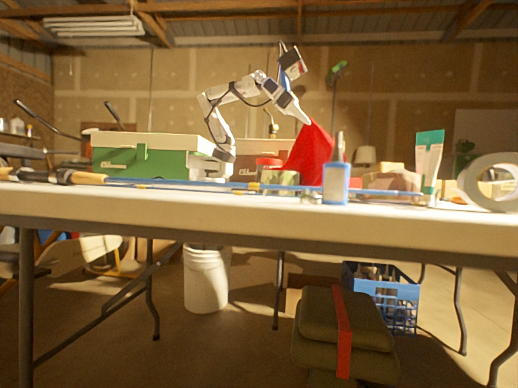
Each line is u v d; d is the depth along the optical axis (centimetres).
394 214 29.7
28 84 425.2
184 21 415.1
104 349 101.5
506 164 37.7
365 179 44.8
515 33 376.7
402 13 369.5
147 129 448.4
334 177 34.1
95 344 104.2
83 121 464.6
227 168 59.6
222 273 135.4
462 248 28.8
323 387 72.4
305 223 30.9
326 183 34.7
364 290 123.5
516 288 62.6
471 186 39.5
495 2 343.7
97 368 91.6
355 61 395.8
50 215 35.9
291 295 135.6
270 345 109.5
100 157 75.3
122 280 168.3
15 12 364.0
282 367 96.7
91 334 110.5
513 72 367.5
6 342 102.8
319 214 30.7
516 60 366.3
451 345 117.2
